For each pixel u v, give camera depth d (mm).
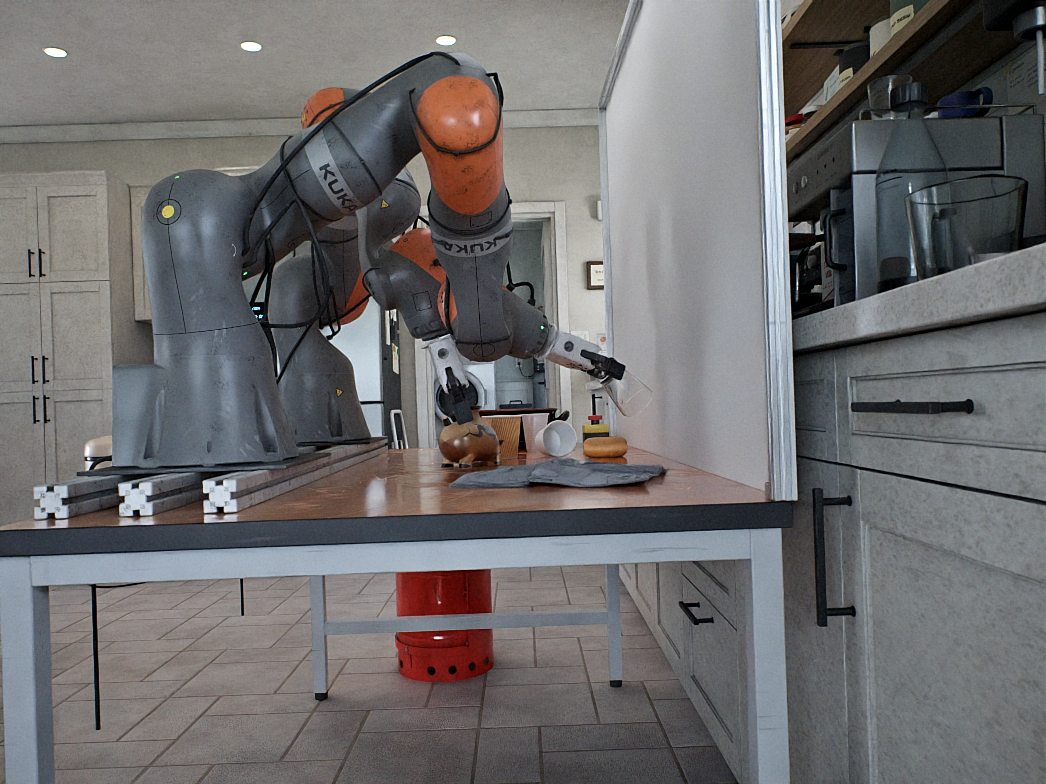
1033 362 600
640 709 2147
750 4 1004
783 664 923
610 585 2318
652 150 1666
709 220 1234
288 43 4154
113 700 2348
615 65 2062
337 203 1196
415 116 1142
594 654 2625
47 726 923
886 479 845
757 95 928
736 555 922
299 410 1849
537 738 1984
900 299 730
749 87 1019
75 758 1957
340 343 4478
